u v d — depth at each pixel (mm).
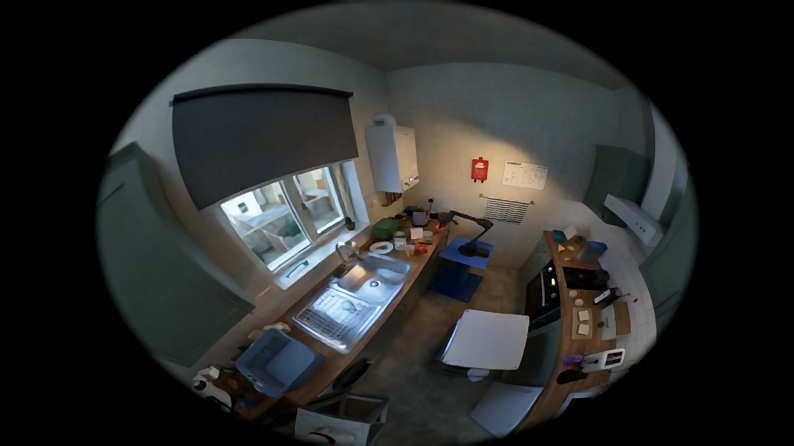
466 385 631
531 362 479
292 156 713
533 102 712
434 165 1594
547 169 1085
